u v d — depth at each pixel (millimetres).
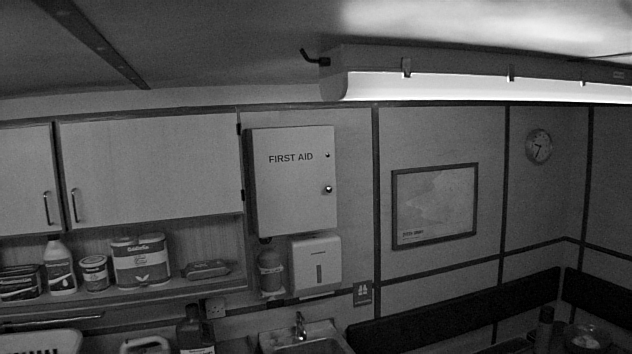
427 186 2050
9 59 641
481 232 2248
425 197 2055
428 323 2141
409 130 1982
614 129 2124
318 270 1783
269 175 1605
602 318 2216
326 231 1897
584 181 2371
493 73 920
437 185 2072
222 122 1347
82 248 1512
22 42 535
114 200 1256
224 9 499
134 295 1349
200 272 1532
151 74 1098
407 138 1984
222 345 1744
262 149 1580
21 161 1132
